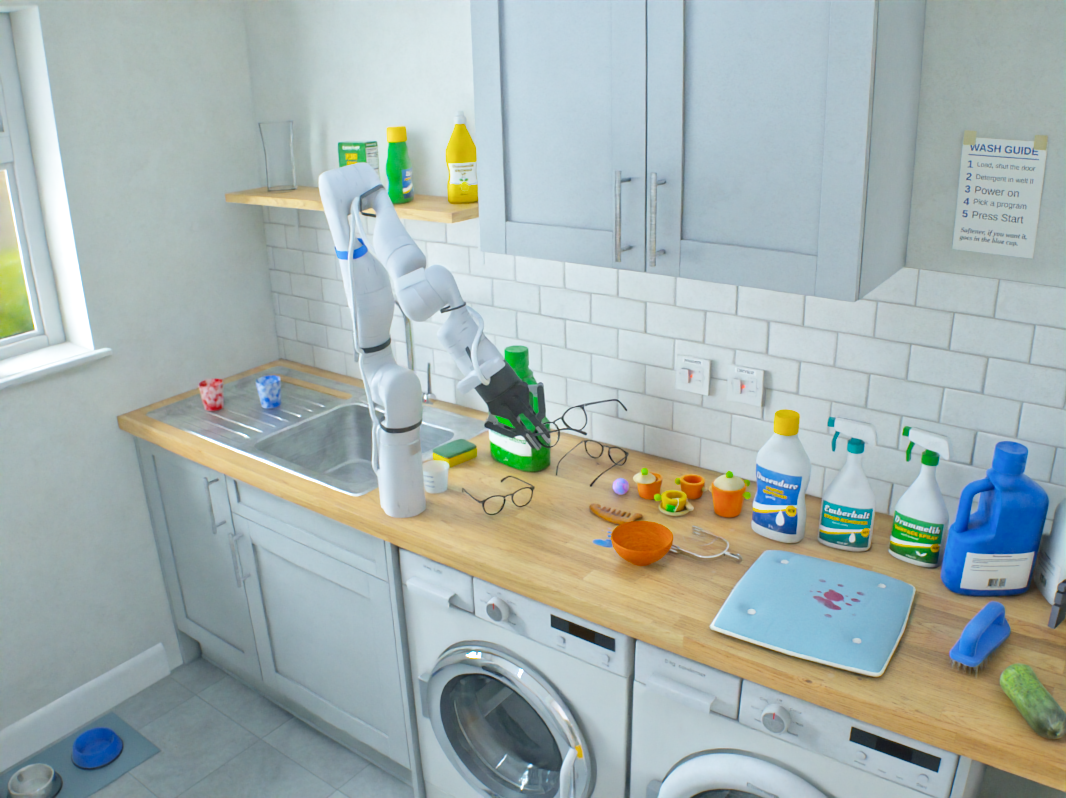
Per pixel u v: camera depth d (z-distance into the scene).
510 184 1.808
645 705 1.680
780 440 1.724
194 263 2.655
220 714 2.636
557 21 1.630
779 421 1.714
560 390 2.304
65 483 2.432
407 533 1.863
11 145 2.294
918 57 1.536
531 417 1.592
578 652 1.740
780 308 1.878
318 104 2.535
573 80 1.649
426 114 2.306
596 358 2.205
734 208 1.536
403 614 2.054
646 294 2.066
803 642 1.423
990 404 1.668
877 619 1.458
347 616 2.182
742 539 1.799
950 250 1.637
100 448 2.506
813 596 1.526
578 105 1.659
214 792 2.330
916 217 1.658
